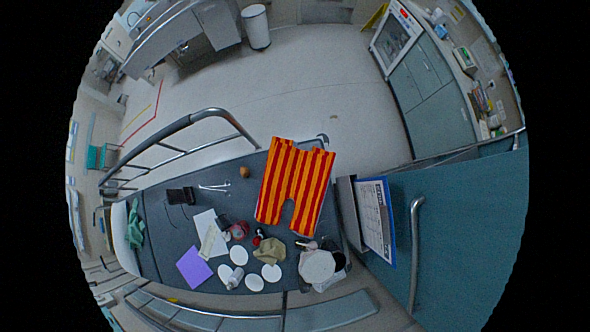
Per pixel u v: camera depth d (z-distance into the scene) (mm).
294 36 1478
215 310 514
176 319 366
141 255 504
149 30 591
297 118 1354
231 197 549
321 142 575
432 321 161
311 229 491
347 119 1356
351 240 489
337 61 1433
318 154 546
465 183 144
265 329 413
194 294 652
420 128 1064
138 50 521
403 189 346
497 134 340
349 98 1381
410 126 1200
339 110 1365
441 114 770
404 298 322
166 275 500
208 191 551
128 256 425
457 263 145
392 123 1358
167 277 499
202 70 1436
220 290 505
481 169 105
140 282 576
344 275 514
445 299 148
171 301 444
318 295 616
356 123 1352
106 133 1026
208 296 655
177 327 327
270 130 1342
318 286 464
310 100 1375
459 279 126
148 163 1313
